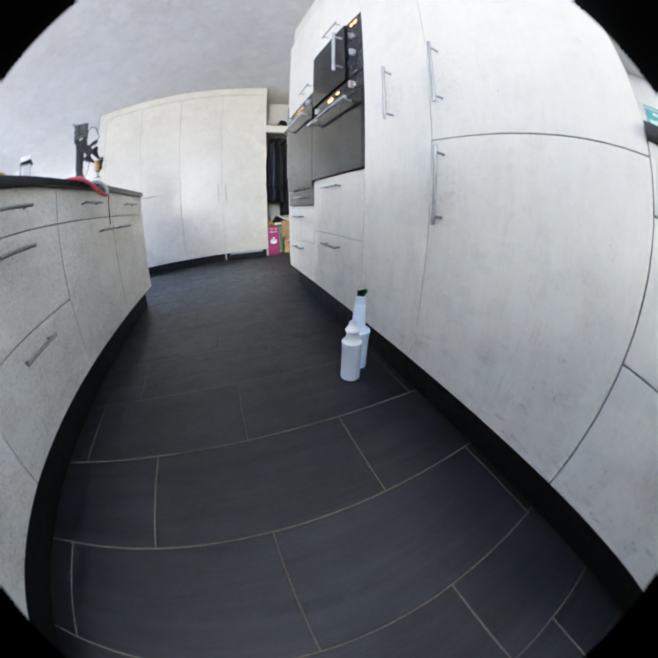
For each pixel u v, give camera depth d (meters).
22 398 0.303
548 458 0.374
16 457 0.214
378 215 0.880
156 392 0.890
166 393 0.891
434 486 0.574
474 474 0.585
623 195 0.152
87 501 0.406
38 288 0.422
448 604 0.284
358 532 0.480
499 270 0.477
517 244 0.416
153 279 2.611
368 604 0.319
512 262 0.439
